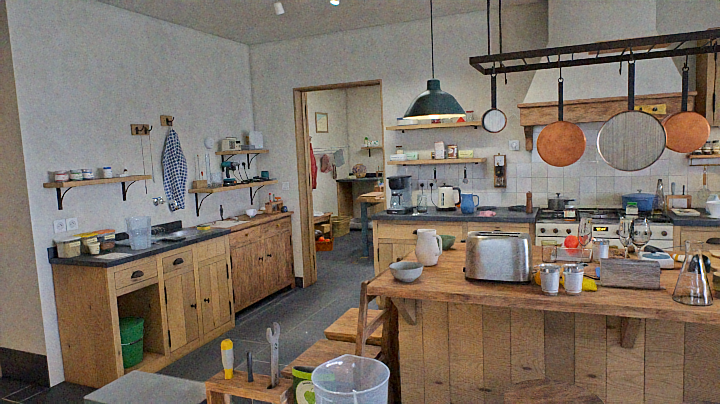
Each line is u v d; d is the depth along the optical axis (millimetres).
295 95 5081
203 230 4083
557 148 2314
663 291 1794
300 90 5126
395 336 2584
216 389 1236
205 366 3440
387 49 4624
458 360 2231
